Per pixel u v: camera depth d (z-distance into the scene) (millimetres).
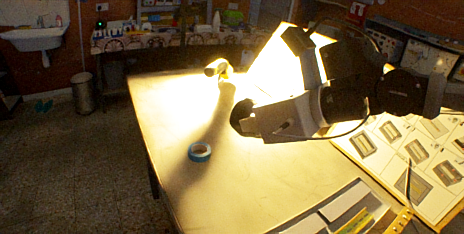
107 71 1906
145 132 611
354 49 251
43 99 2062
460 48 1667
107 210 1181
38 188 1145
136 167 1540
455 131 431
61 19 1749
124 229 1106
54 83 2094
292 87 852
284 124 285
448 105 174
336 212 443
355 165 614
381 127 585
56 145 1524
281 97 341
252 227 412
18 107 1846
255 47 2855
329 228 416
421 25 2077
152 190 1283
